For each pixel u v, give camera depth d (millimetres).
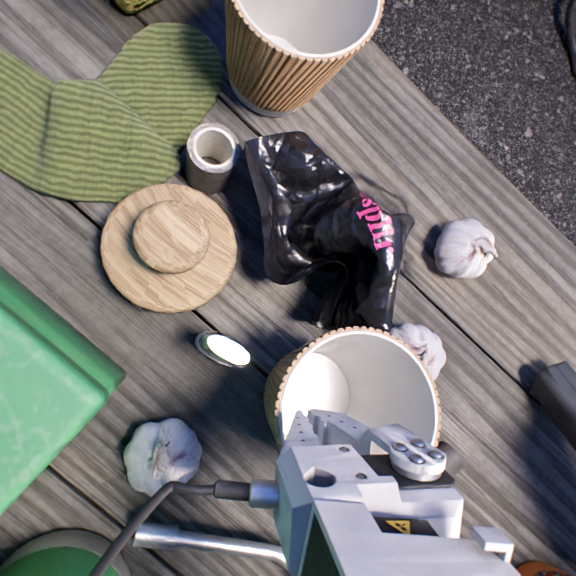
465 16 1510
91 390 196
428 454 200
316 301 401
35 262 352
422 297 426
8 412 187
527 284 454
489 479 420
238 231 392
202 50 396
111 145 358
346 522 158
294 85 339
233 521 365
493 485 421
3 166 349
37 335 200
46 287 352
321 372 391
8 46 366
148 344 364
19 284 329
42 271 353
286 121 414
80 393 194
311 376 389
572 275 467
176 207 307
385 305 348
